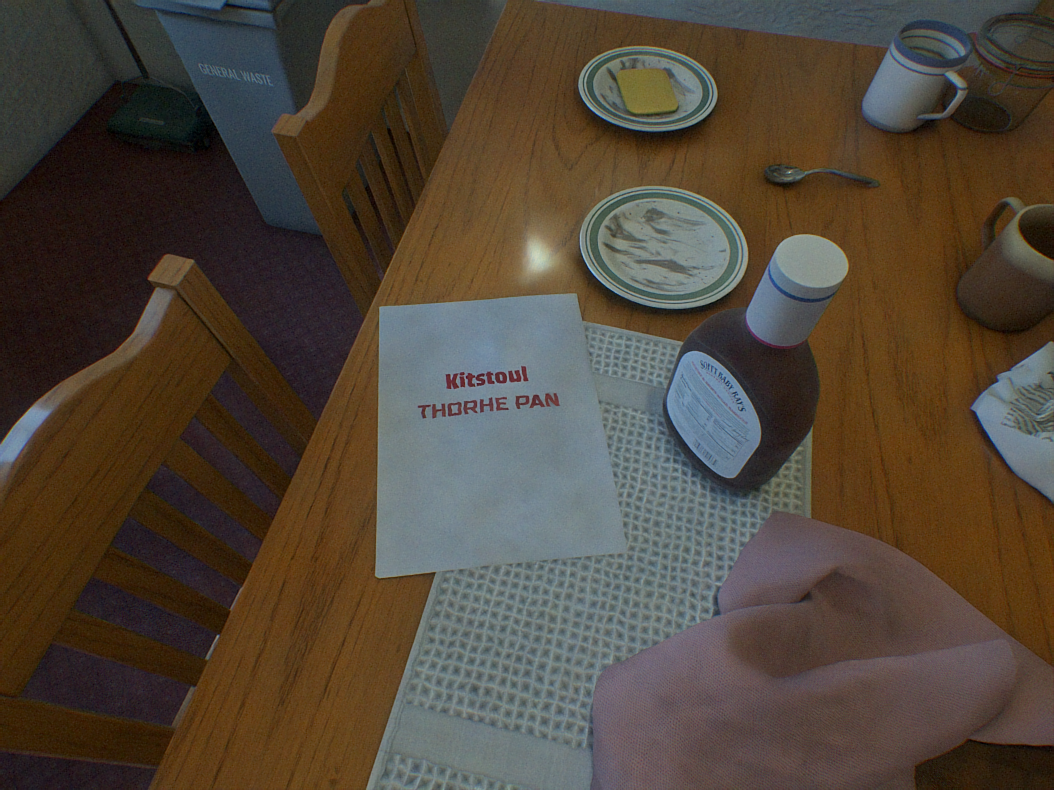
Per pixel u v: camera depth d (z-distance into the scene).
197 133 1.841
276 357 1.504
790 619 0.455
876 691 0.442
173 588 0.586
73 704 1.118
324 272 1.646
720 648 0.428
